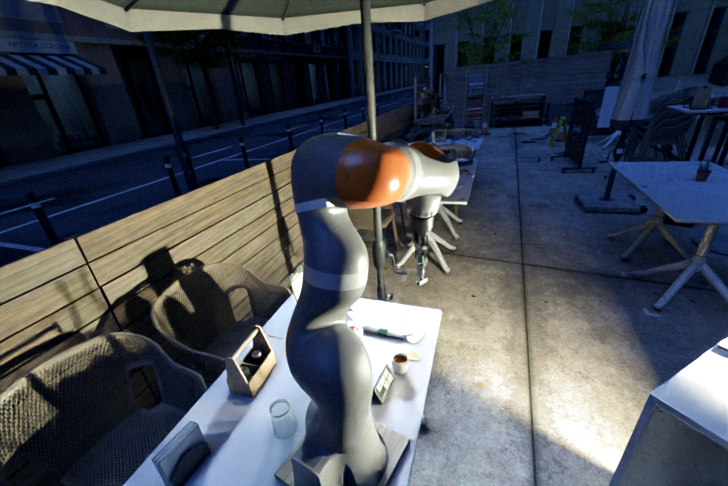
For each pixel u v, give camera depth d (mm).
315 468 763
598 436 1638
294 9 2576
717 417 792
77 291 1480
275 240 2867
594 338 2214
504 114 10764
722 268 2781
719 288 2290
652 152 6223
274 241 2854
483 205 4575
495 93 10595
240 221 2433
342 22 2708
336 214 658
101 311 1583
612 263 2999
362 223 3166
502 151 7437
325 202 610
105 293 1593
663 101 5194
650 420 881
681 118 4793
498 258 3261
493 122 10965
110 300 1617
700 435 787
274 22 2649
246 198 2473
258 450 988
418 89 6878
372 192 566
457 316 2541
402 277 3110
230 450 996
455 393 1932
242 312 2545
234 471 939
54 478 1464
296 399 1138
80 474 1234
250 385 1136
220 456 982
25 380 1194
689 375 902
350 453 800
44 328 1379
